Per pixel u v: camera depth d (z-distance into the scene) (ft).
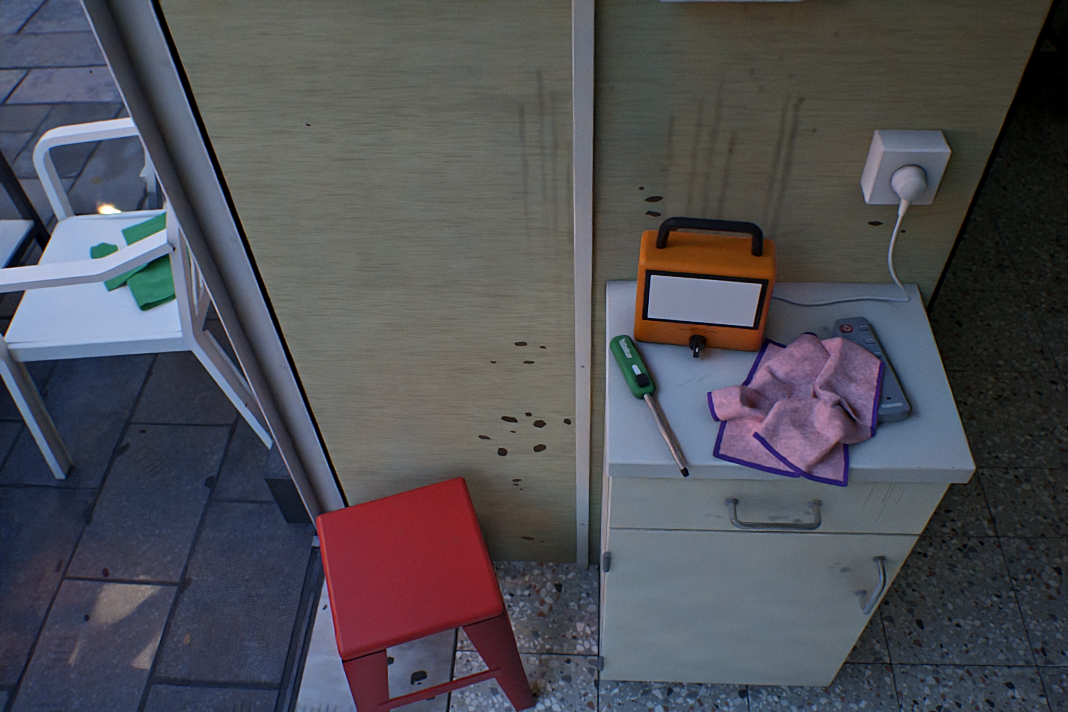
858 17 3.119
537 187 3.795
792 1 3.090
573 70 3.298
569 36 3.247
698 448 3.530
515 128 3.571
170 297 6.389
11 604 6.339
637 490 3.775
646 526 4.002
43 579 6.467
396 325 4.524
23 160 10.037
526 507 5.824
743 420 3.583
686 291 3.603
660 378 3.775
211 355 6.263
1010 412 7.092
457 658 5.953
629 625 4.831
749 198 3.774
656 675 5.372
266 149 3.717
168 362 7.853
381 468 5.562
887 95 3.352
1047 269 8.153
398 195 3.871
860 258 3.997
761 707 5.645
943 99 3.349
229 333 4.657
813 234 3.905
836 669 5.165
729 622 4.736
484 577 4.842
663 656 5.139
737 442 3.531
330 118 3.581
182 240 5.470
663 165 3.669
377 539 5.025
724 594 4.483
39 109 10.744
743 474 3.521
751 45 3.231
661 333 3.832
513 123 3.553
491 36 3.264
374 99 3.501
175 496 6.908
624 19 3.183
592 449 5.272
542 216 3.917
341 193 3.879
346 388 4.952
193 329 6.050
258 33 3.302
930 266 4.007
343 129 3.619
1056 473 6.691
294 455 5.716
